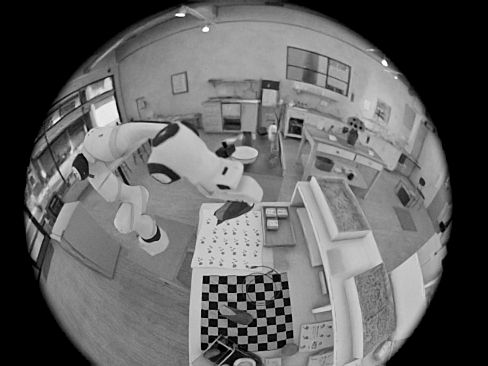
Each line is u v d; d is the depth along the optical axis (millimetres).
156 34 1179
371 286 363
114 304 989
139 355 664
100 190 436
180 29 1231
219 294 601
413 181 2533
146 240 711
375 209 1836
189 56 2068
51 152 1021
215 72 2470
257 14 886
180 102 3164
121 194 522
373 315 269
